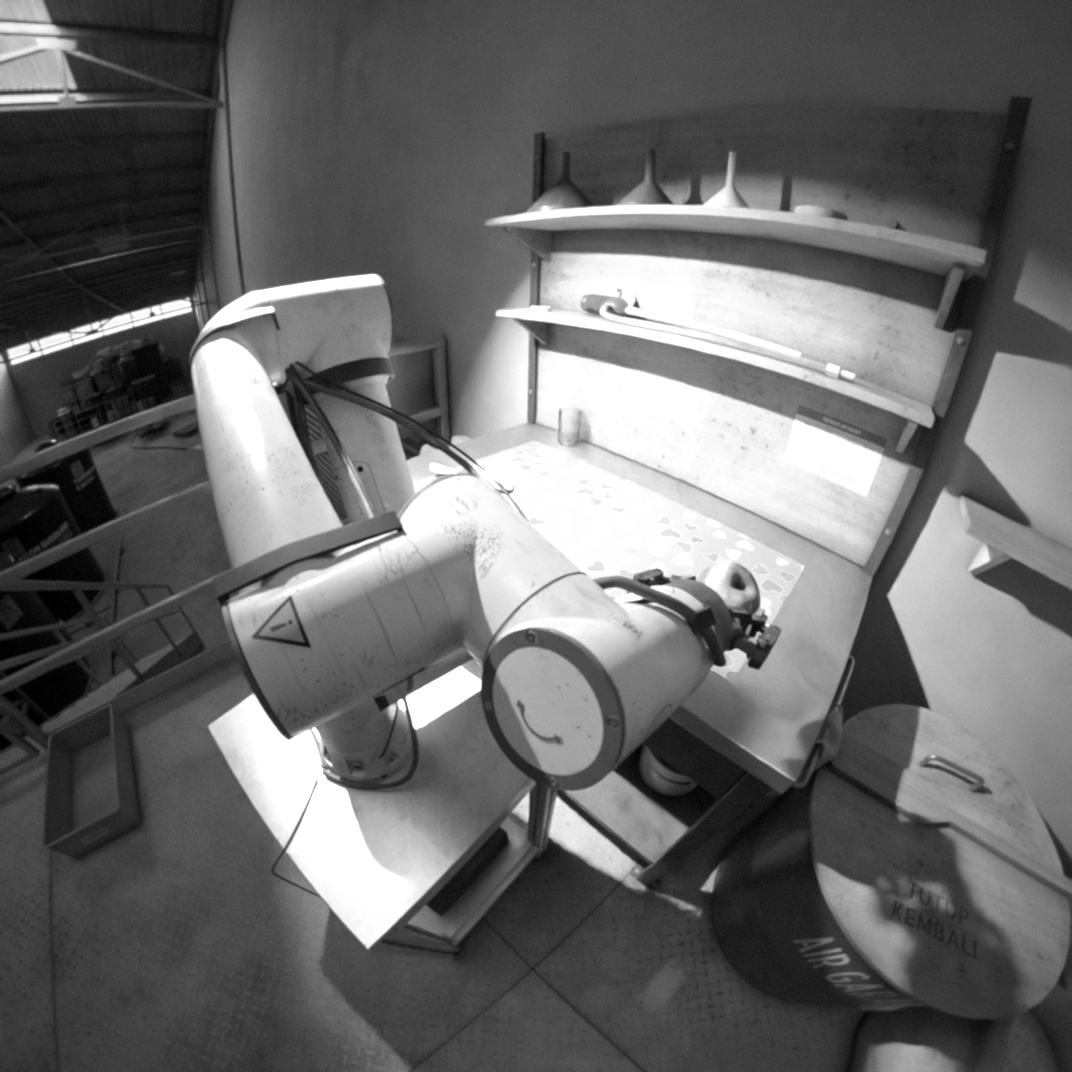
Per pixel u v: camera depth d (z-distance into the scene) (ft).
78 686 11.536
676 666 0.663
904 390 1.909
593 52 2.182
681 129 2.088
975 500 1.816
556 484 3.326
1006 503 1.672
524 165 3.234
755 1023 1.838
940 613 2.199
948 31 0.841
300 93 5.608
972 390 1.644
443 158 3.880
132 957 1.762
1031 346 1.291
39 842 2.195
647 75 2.060
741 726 1.585
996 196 1.052
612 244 2.959
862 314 1.919
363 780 1.641
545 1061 1.748
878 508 2.300
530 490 3.233
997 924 1.011
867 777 1.866
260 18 5.677
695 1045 1.773
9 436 38.029
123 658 6.638
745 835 2.823
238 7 6.449
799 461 2.636
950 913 1.140
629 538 2.738
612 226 2.730
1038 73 0.695
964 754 1.885
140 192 16.503
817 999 1.529
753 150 1.865
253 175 9.614
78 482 19.502
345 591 0.607
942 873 1.320
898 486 2.146
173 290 46.553
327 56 4.474
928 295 1.574
